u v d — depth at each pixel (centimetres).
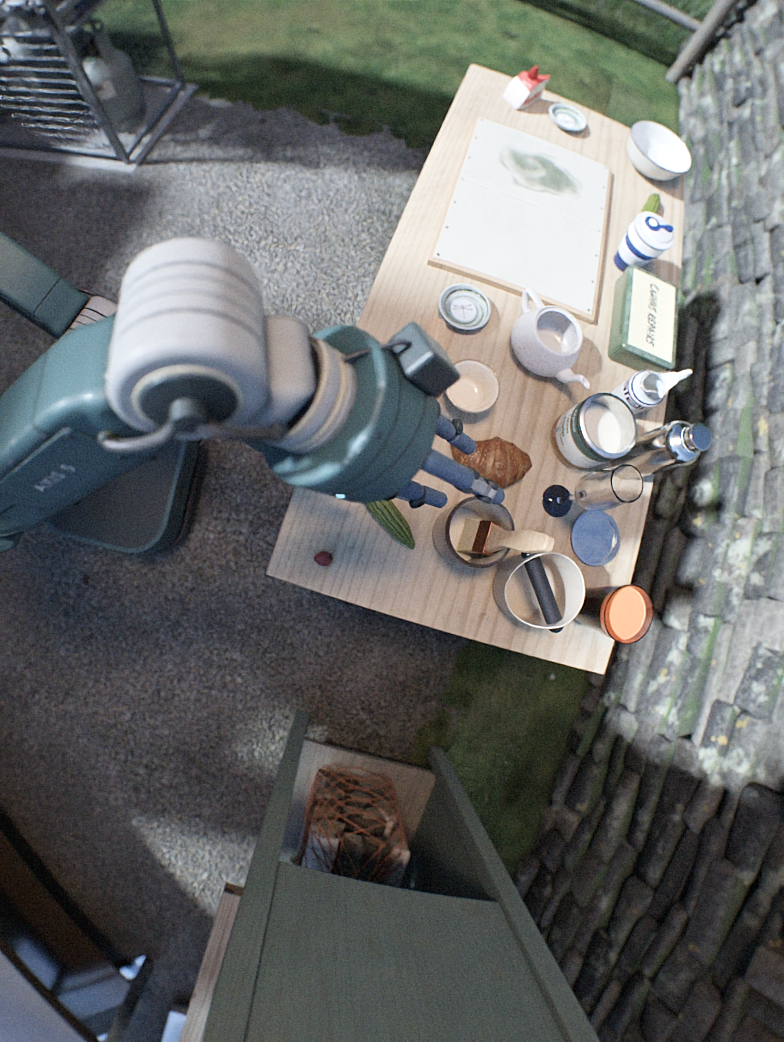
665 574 135.9
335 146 166.2
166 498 119.9
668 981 73.3
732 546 113.7
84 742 132.3
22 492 22.2
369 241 162.0
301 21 174.7
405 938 55.0
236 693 140.3
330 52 173.1
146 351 14.9
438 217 81.1
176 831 132.1
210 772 136.2
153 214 155.2
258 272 156.4
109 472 22.9
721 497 123.4
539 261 79.8
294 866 66.0
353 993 42.3
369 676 145.2
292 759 104.8
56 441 18.9
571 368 80.1
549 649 74.1
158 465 120.6
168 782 134.1
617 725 132.0
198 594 142.6
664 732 113.9
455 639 149.3
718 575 114.7
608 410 72.9
